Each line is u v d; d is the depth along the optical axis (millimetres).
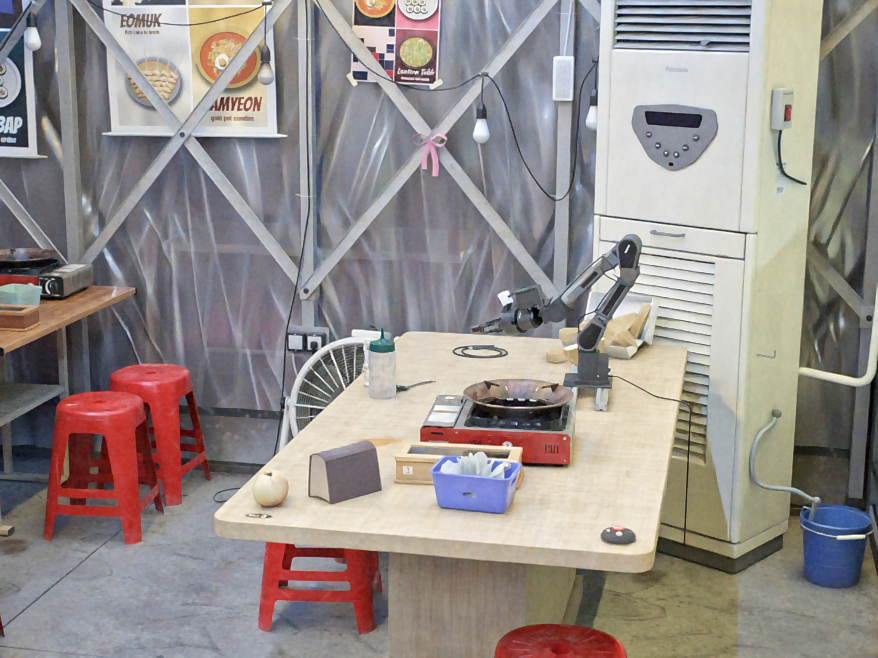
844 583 4607
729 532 4676
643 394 4056
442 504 3112
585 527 3011
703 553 4778
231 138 6952
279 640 4195
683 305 4664
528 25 5072
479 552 2934
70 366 6141
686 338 4673
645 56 4601
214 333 7187
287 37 6790
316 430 3684
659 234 4630
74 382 5751
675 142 4568
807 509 4700
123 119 5532
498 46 6598
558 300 4029
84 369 5733
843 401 6621
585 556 2889
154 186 7086
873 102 6317
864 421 5144
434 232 6364
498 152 6702
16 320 4812
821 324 5775
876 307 4698
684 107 4526
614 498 3191
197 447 5611
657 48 4577
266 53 5224
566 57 5048
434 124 6735
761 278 4524
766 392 4664
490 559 2932
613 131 4729
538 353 4528
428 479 3272
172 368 5480
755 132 4382
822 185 6436
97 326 6075
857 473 5188
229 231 6340
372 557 4531
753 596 4541
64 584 4588
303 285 5447
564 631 3196
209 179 7020
